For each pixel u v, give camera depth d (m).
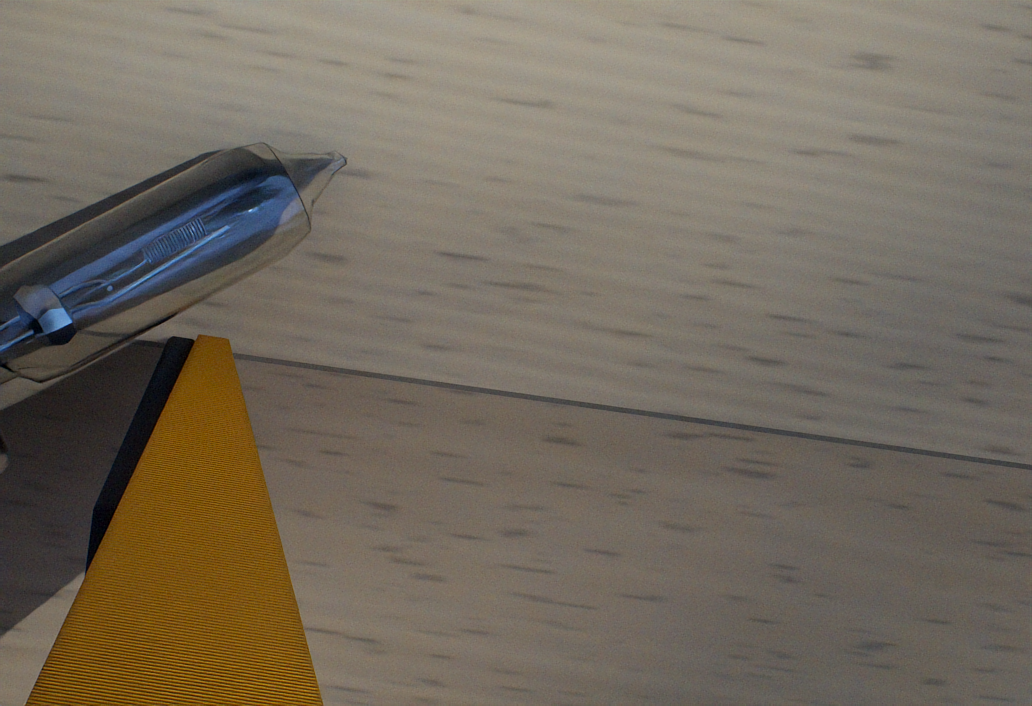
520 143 0.174
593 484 0.186
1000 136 0.173
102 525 0.146
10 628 0.193
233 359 0.172
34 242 0.178
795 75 0.171
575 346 0.181
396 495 0.187
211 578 0.132
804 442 0.185
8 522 0.188
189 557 0.134
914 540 0.188
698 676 0.194
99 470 0.186
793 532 0.188
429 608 0.191
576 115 0.173
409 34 0.170
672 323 0.180
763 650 0.193
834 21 0.170
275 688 0.120
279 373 0.182
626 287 0.179
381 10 0.169
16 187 0.176
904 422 0.184
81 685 0.116
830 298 0.179
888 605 0.191
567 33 0.170
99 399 0.183
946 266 0.178
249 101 0.173
